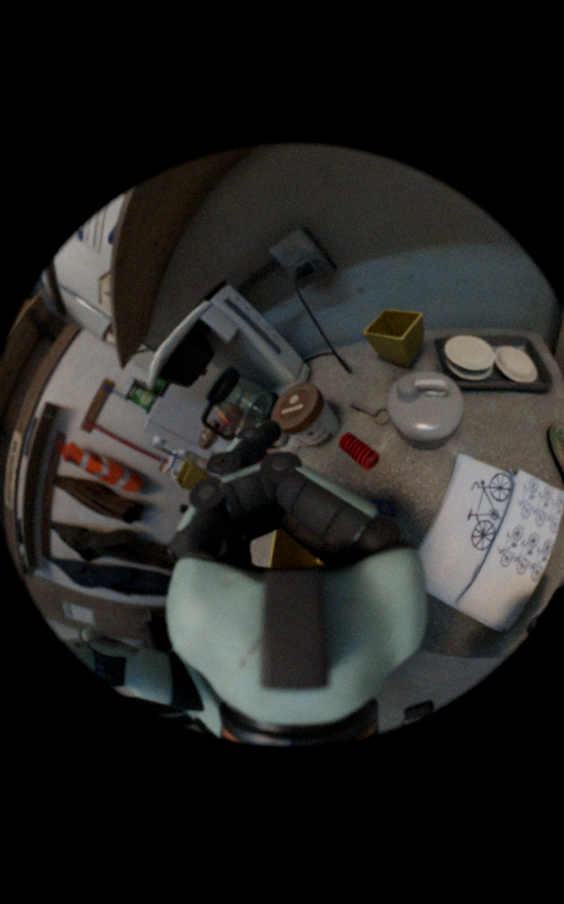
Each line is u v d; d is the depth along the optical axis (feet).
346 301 1.085
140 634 2.393
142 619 2.715
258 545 1.069
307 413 0.870
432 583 0.422
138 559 3.015
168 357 0.735
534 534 0.191
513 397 0.435
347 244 0.639
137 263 0.514
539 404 0.303
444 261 0.441
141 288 0.856
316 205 0.409
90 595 1.669
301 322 1.437
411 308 0.898
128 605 2.546
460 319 0.734
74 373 1.937
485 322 0.604
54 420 1.567
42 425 1.251
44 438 1.420
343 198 0.320
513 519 0.292
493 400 0.522
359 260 0.726
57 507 1.641
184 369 0.878
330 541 0.230
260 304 1.339
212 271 1.019
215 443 1.627
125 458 3.247
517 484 0.321
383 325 0.914
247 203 0.414
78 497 1.969
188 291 1.250
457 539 0.442
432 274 0.575
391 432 0.863
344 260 0.763
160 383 1.888
